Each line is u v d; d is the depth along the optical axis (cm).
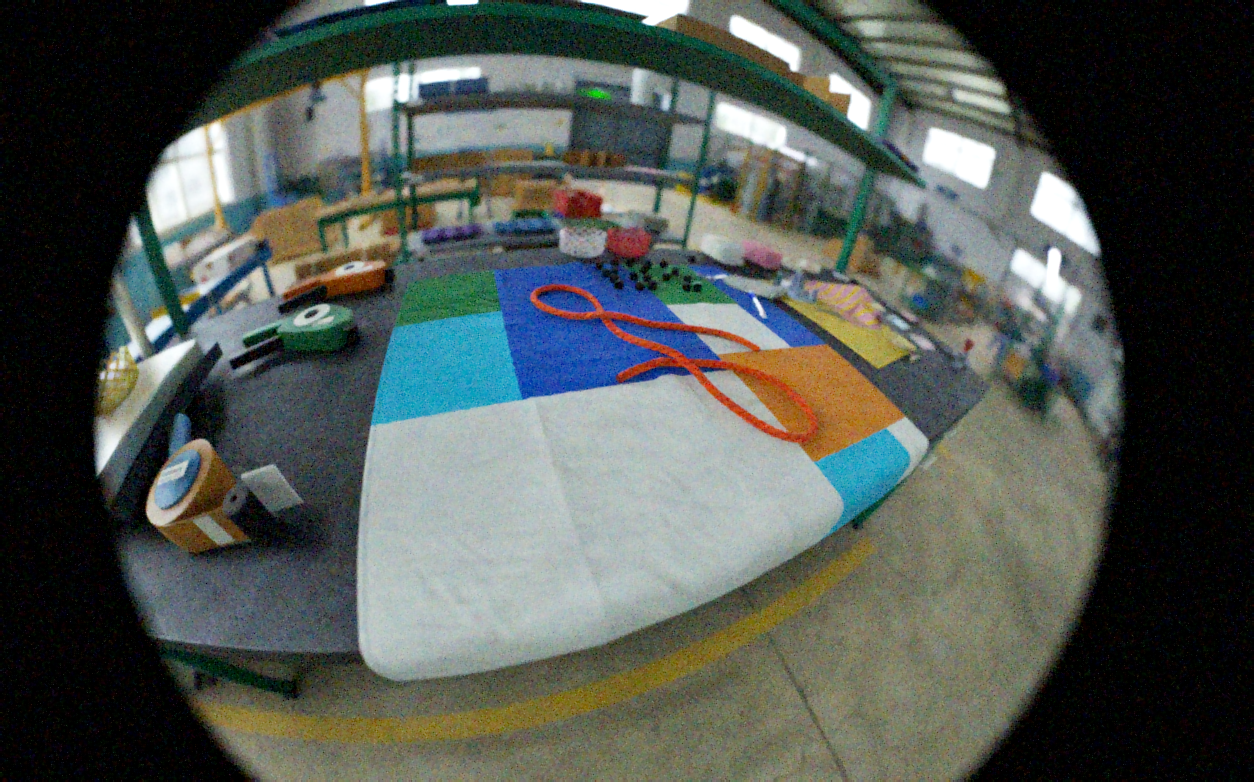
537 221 203.6
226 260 102.4
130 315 16.8
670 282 69.3
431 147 710.9
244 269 113.0
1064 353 517.0
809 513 29.6
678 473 32.2
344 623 17.3
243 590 15.5
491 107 147.8
